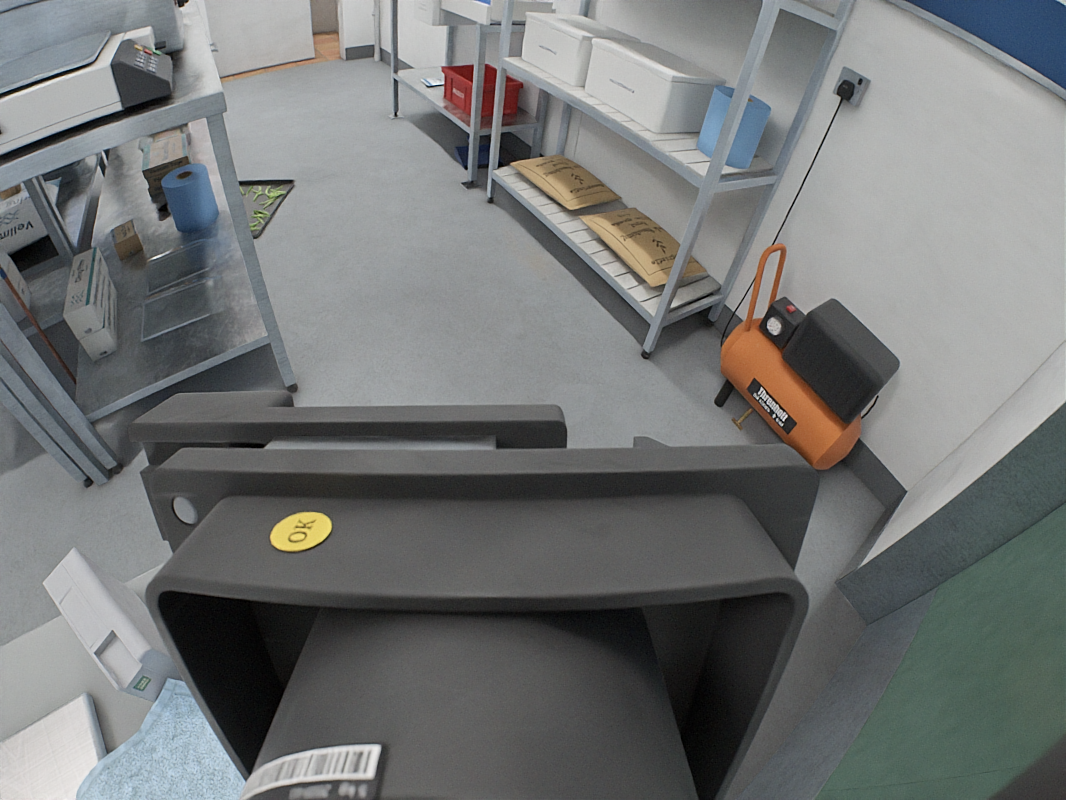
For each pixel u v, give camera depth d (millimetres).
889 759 600
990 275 986
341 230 1990
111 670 254
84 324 1026
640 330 1857
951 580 941
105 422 1236
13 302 1099
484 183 2404
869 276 1311
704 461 66
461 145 2677
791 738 991
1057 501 691
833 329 1198
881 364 1150
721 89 1243
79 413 971
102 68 578
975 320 1064
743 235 1665
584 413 1563
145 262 1396
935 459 1301
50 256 1358
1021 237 880
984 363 1077
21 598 864
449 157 2554
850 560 1363
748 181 1333
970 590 813
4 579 874
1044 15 618
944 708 583
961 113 890
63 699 290
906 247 1173
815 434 1331
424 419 78
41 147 577
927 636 837
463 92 2210
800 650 1172
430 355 1614
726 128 1111
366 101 3023
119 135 662
